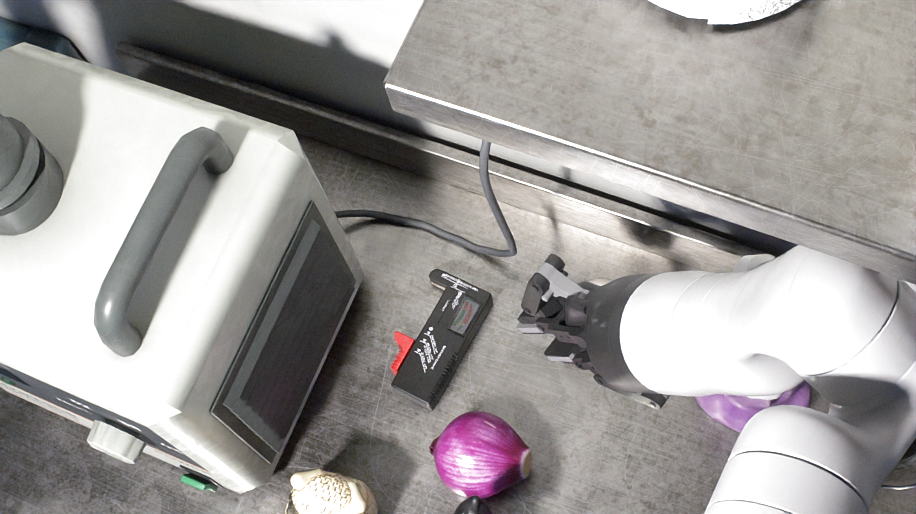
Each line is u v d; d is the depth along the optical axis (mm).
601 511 1066
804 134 450
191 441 918
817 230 440
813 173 445
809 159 447
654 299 763
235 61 1172
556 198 1112
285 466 1110
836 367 619
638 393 887
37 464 1135
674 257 1127
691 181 450
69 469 1131
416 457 1100
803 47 462
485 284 1148
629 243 1140
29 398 1090
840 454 578
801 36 464
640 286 790
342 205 1191
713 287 722
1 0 1264
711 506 591
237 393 926
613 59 469
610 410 1095
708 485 1063
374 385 1127
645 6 476
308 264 974
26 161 864
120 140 919
